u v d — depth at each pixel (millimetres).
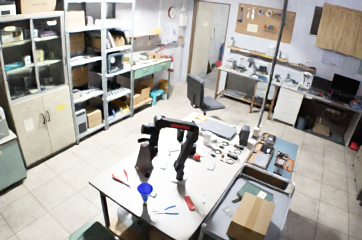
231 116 4386
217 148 2052
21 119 2272
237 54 4874
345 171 3042
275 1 4018
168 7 4510
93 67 3482
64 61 2549
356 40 3408
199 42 5640
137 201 1433
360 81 3559
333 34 3602
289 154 1955
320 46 3818
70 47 2824
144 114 4151
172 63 5138
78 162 2814
